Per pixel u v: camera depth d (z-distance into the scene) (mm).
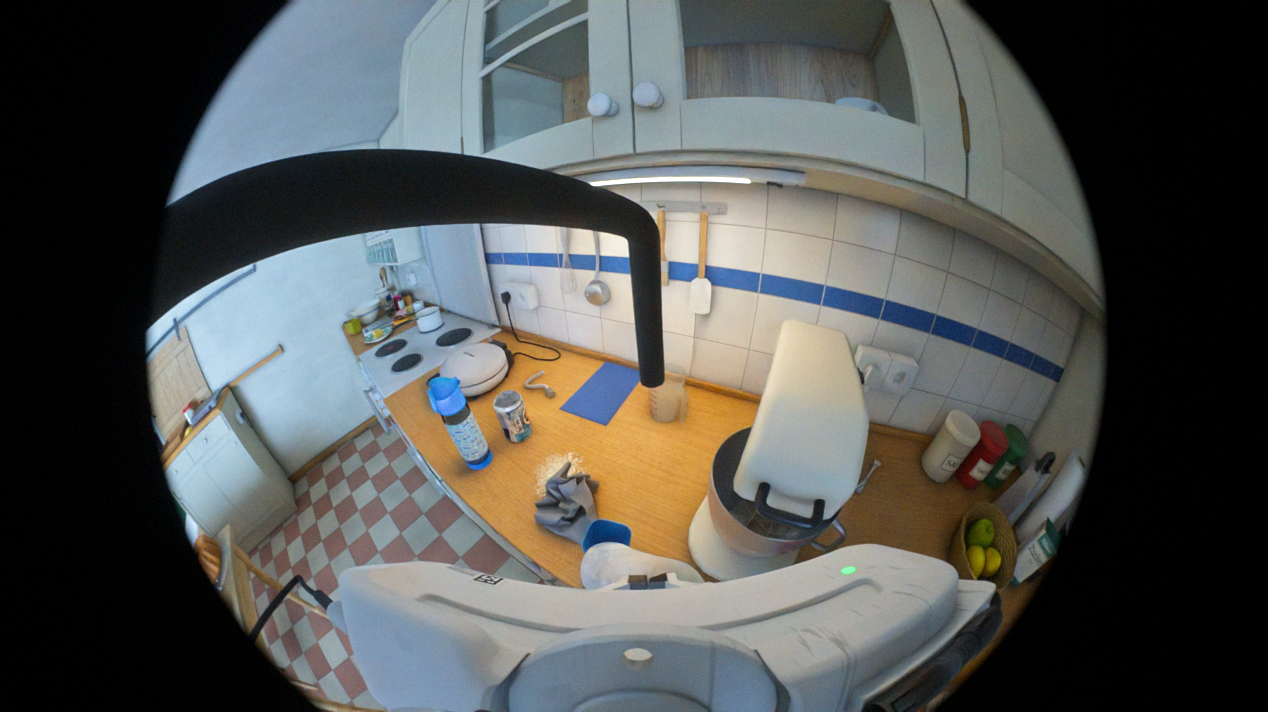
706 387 769
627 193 651
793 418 233
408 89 446
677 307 726
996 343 274
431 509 1198
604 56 244
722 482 421
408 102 469
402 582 51
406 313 1476
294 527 685
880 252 413
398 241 1116
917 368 411
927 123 111
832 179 267
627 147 299
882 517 341
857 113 156
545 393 786
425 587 57
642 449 598
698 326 719
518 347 1036
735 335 676
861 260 445
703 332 719
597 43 235
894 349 465
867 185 235
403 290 1630
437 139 469
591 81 270
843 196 411
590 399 755
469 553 1011
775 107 199
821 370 282
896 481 400
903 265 392
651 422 674
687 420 673
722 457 403
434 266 1298
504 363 823
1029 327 182
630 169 366
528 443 615
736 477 260
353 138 1006
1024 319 193
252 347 738
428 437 608
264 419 818
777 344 367
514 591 73
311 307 1184
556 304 950
